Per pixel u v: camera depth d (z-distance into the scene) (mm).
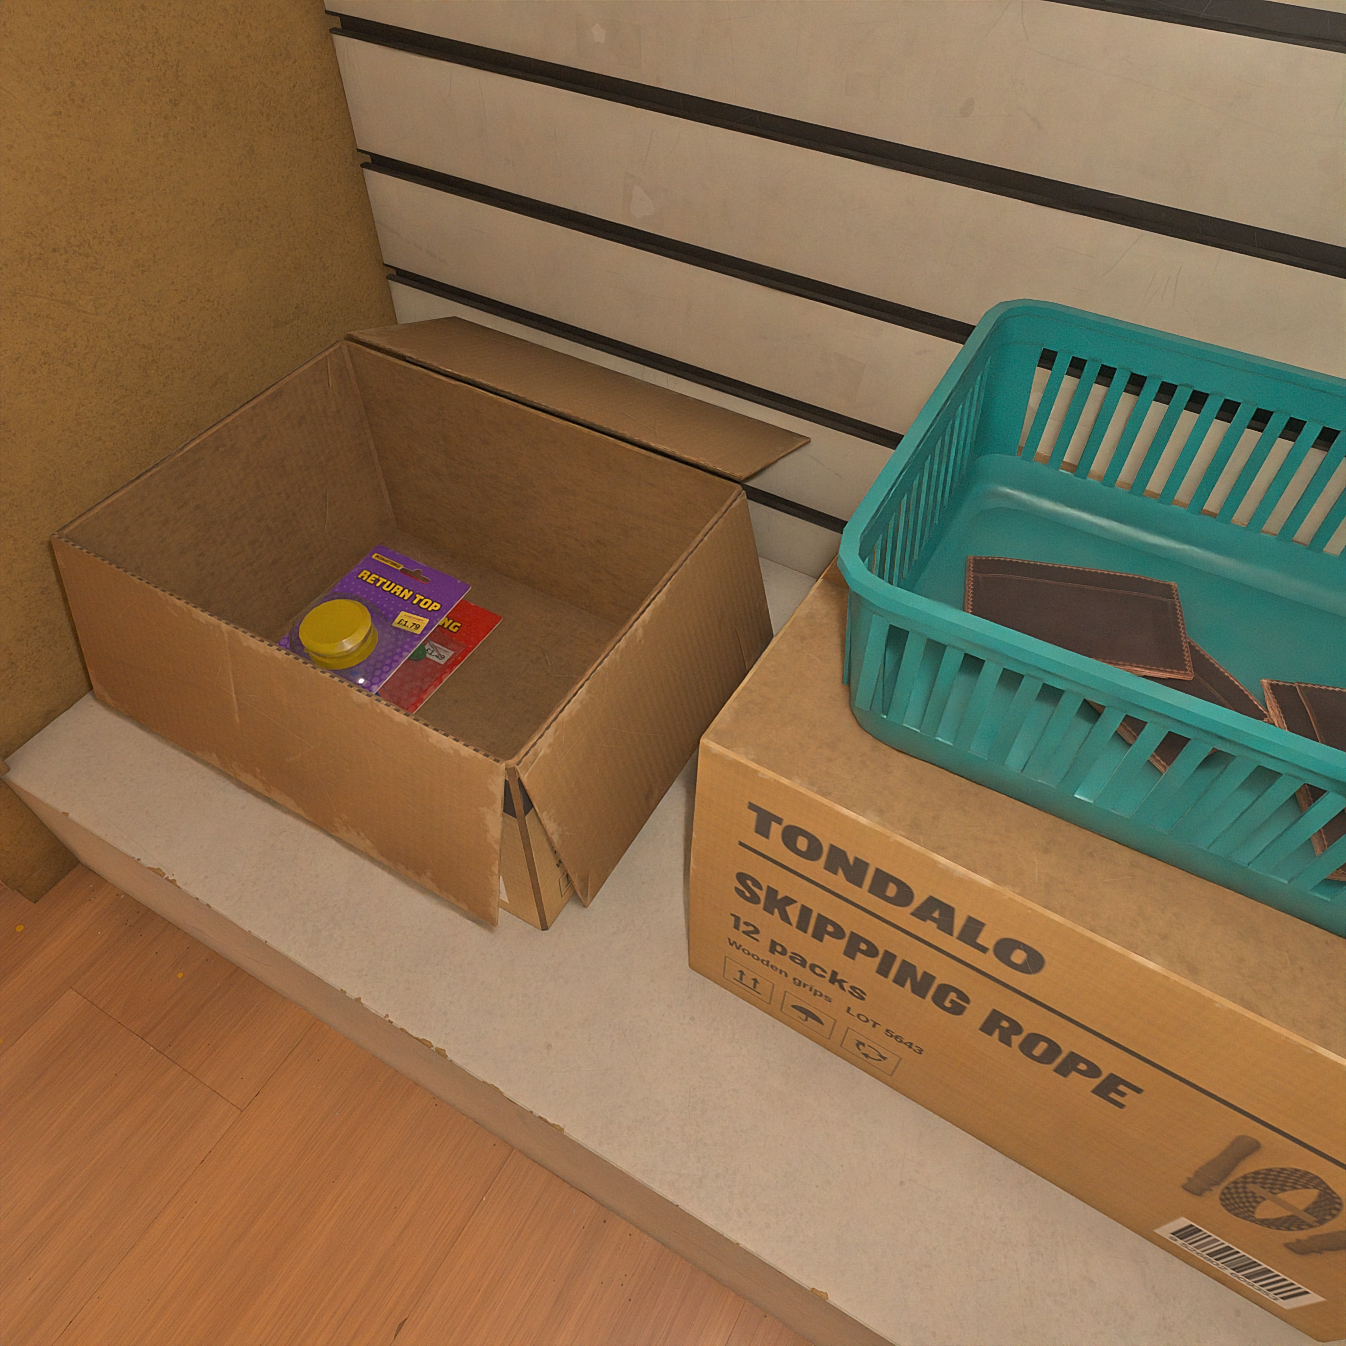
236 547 754
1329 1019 369
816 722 457
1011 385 519
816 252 672
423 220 833
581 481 737
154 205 684
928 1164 574
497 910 577
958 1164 574
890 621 374
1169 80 508
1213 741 337
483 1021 624
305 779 608
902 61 565
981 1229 552
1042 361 647
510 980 642
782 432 764
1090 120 538
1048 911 397
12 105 583
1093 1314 527
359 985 638
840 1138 582
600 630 838
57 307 653
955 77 557
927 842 416
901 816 424
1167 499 519
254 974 782
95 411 706
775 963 564
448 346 788
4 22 563
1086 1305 530
